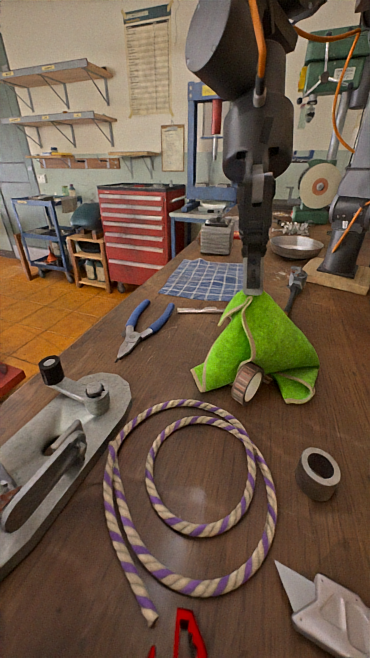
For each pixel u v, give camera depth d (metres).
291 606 0.152
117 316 0.442
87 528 0.185
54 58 2.249
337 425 0.258
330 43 1.123
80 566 0.168
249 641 0.141
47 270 3.152
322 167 0.950
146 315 0.445
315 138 1.854
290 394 0.283
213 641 0.141
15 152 2.849
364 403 0.282
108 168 2.505
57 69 1.960
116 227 2.264
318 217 1.091
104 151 2.463
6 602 0.154
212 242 0.721
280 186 2.067
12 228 3.394
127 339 0.366
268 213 0.224
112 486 0.209
